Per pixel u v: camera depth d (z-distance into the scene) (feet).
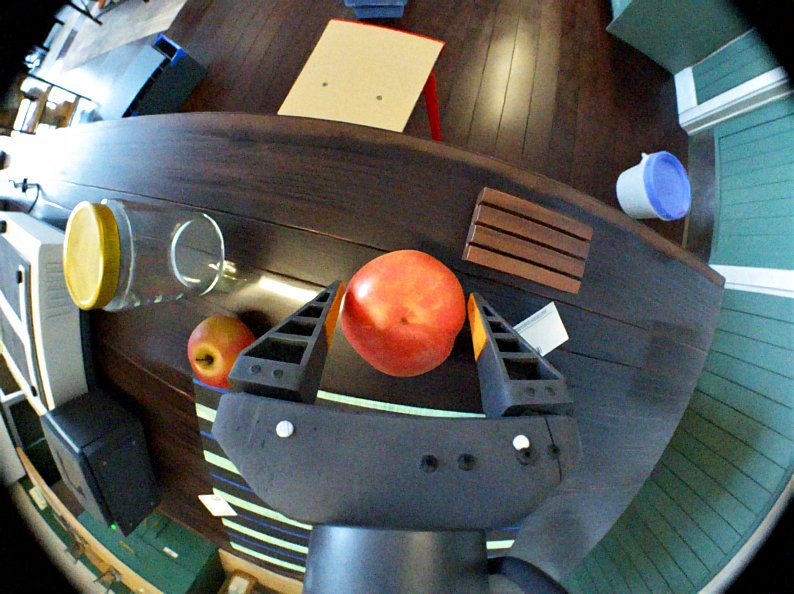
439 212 0.709
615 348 0.730
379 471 0.236
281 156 0.705
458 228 0.712
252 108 3.534
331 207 0.718
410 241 0.720
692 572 1.044
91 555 1.336
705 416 2.141
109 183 0.731
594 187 3.483
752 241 1.996
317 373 0.402
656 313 0.711
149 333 0.791
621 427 0.762
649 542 1.976
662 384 0.738
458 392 0.762
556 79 3.292
